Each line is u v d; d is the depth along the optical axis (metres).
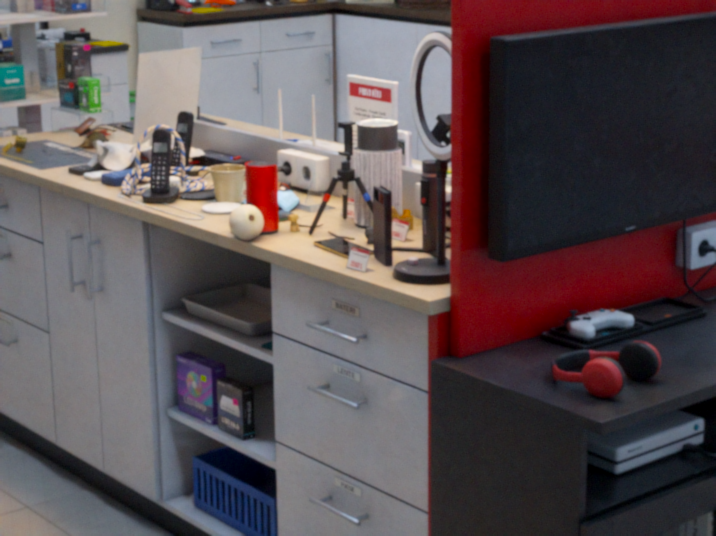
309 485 3.482
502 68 2.867
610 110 3.064
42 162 4.389
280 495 3.583
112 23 7.547
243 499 4.053
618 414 2.735
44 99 4.984
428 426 3.109
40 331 4.417
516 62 2.876
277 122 7.764
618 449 2.967
